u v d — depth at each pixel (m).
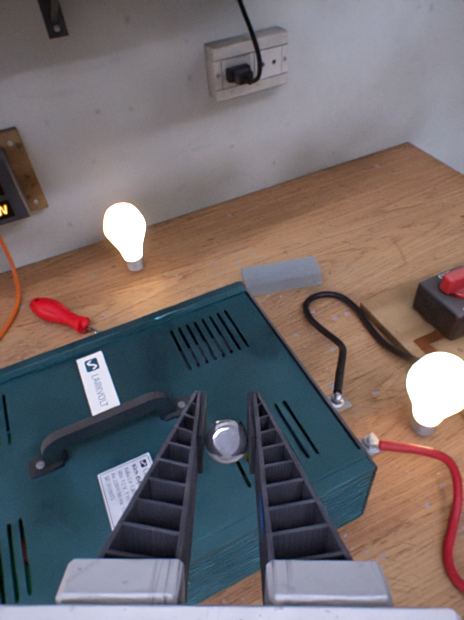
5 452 0.420
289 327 0.634
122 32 0.624
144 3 0.614
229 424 0.190
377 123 0.898
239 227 0.798
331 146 0.887
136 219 0.670
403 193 0.828
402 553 0.434
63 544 0.362
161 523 0.141
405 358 0.562
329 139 0.874
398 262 0.706
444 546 0.429
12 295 0.723
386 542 0.442
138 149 0.734
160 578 0.110
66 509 0.380
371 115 0.880
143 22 0.627
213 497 0.377
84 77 0.639
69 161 0.702
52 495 0.389
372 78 0.830
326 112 0.834
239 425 0.191
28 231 0.745
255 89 0.718
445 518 0.452
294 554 0.132
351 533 0.449
